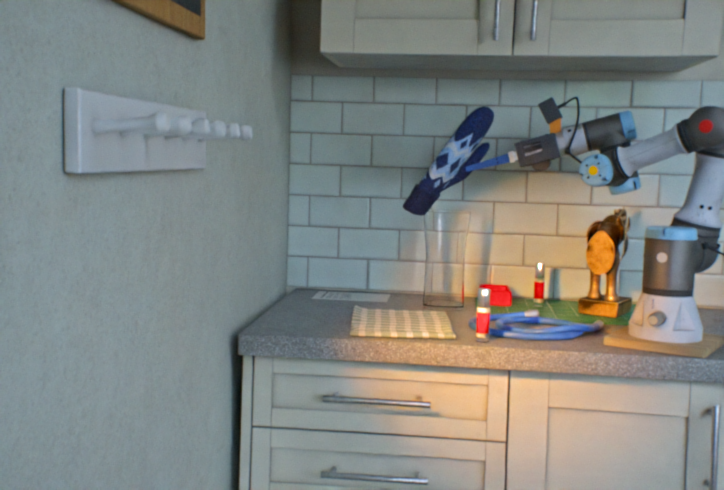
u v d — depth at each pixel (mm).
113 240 1184
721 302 2280
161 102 1350
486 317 1756
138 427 1311
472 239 2326
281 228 2295
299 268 2377
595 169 1850
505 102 2288
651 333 1765
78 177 1071
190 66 1486
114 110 1117
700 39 1922
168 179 1393
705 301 2283
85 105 1033
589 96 2267
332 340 1758
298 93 2337
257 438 1831
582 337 1855
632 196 2278
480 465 1799
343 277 2367
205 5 1561
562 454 1781
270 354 1772
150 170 1254
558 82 2271
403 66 2251
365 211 2347
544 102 1979
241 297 1896
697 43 1923
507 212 2311
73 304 1071
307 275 2378
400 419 1799
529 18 1951
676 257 1756
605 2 1941
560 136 1987
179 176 1446
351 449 1814
